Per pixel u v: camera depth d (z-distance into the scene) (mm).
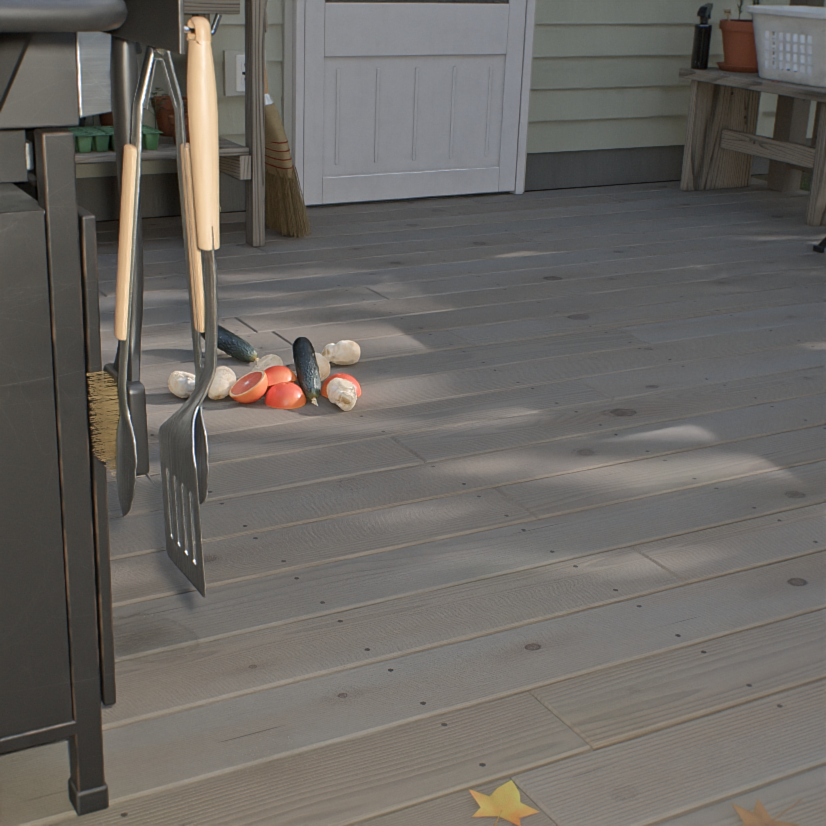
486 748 1604
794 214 4778
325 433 2572
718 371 3025
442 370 2961
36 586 1350
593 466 2465
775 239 4371
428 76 4632
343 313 3364
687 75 5003
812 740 1645
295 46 4358
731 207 4860
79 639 1390
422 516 2226
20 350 1266
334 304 3440
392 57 4544
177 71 4247
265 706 1673
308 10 4338
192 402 1063
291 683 1735
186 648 1798
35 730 1400
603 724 1662
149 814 1464
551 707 1696
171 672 1740
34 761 1548
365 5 4428
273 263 3826
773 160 5213
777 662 1819
